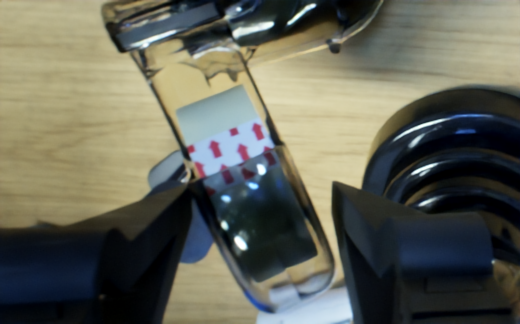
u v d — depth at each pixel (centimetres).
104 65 30.9
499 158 28.4
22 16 29.8
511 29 28.5
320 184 33.9
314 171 33.5
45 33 30.2
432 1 28.1
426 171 28.8
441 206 28.1
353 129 31.9
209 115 19.9
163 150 33.3
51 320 12.7
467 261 15.0
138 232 16.0
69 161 34.1
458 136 29.3
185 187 20.3
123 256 14.9
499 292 14.5
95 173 34.4
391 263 15.3
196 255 30.6
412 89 30.5
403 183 29.3
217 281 38.2
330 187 34.0
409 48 29.4
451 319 13.6
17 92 32.0
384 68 30.0
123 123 32.6
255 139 19.4
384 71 30.1
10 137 33.5
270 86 30.9
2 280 13.1
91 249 13.6
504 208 28.0
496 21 28.4
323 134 32.2
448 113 29.0
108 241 14.0
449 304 13.9
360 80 30.4
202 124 19.7
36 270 13.2
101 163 34.0
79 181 34.8
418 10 28.3
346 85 30.6
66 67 31.1
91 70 31.1
